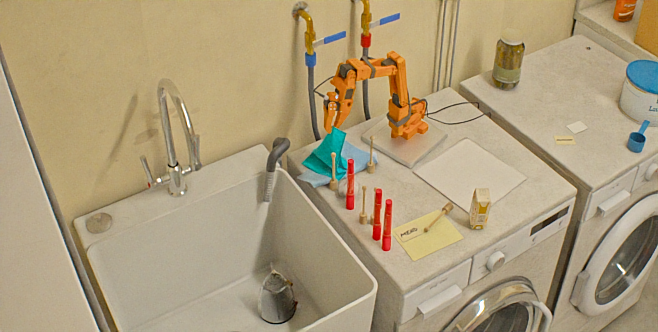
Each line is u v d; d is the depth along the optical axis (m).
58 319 0.160
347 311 1.492
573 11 2.445
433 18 2.057
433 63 2.160
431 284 1.590
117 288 1.724
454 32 2.107
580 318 2.257
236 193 1.801
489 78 2.180
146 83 1.622
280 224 1.930
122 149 1.678
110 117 1.613
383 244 1.614
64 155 1.592
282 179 1.842
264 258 1.971
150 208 1.720
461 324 1.730
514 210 1.725
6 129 0.217
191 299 1.886
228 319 1.851
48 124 1.527
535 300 1.884
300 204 1.784
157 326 1.830
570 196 1.777
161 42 1.589
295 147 2.010
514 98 2.097
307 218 1.769
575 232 1.902
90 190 1.684
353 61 1.694
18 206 0.190
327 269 1.748
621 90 2.134
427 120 2.012
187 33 1.617
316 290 1.851
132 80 1.596
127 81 1.590
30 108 1.482
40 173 0.205
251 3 1.674
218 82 1.740
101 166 1.667
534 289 1.887
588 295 2.064
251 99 1.828
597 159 1.875
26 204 0.190
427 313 1.597
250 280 1.956
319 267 1.789
